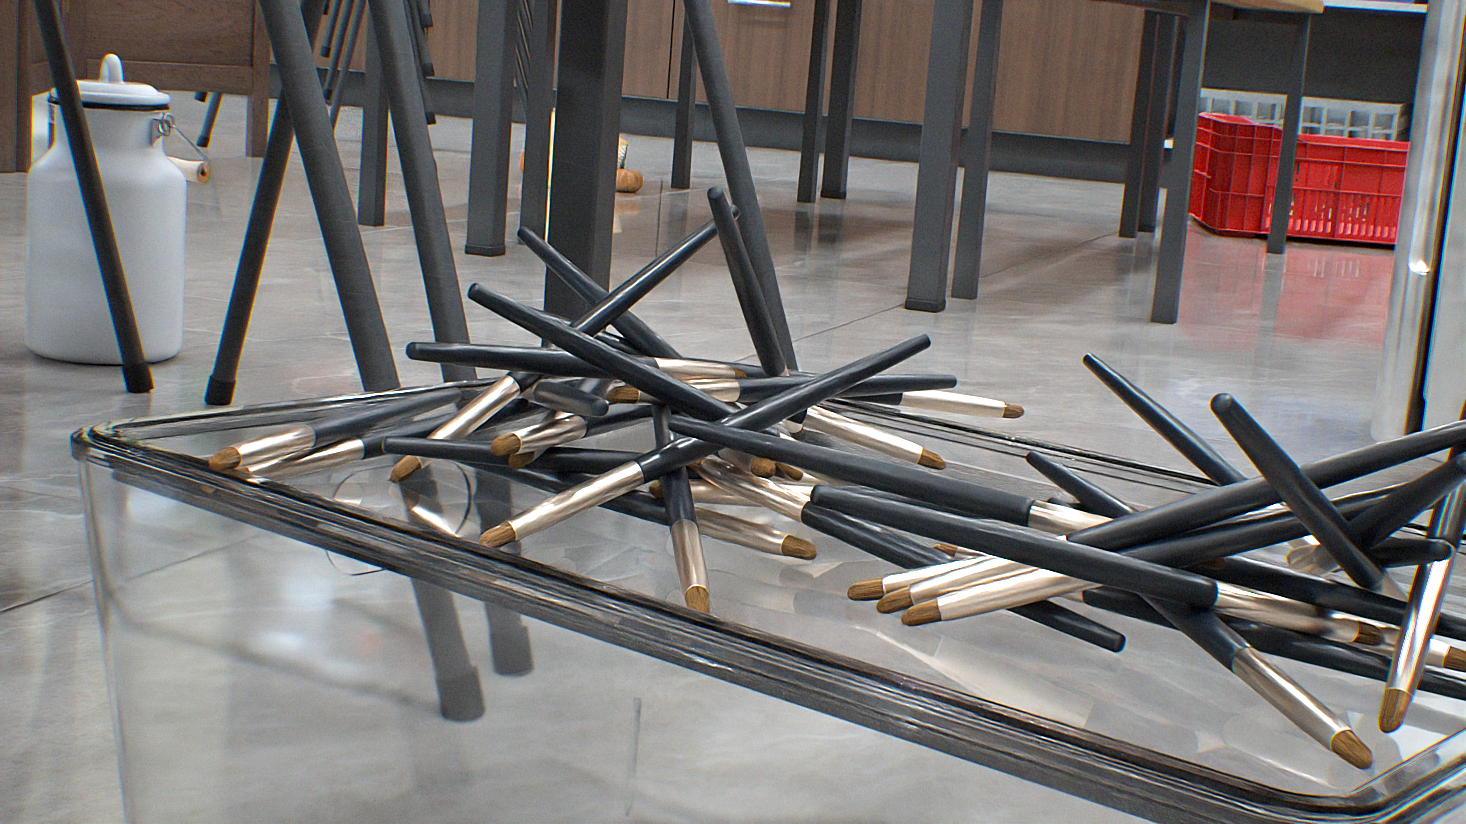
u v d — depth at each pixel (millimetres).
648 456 648
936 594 583
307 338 2068
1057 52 5197
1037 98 5232
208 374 1844
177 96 5820
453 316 1105
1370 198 3966
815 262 3048
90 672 1046
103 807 880
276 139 1641
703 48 1492
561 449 692
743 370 820
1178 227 2651
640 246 3078
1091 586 572
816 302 2620
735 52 5495
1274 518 566
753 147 5558
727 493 672
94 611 1145
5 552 1245
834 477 627
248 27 4016
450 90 5895
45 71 3577
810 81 3985
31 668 1046
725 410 673
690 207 3742
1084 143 5286
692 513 625
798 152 5497
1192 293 3029
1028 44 5220
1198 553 567
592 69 1617
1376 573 552
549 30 2926
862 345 2300
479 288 632
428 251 1104
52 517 1331
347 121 5331
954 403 849
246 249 1673
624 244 3087
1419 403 1717
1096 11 5149
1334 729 497
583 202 1635
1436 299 1695
